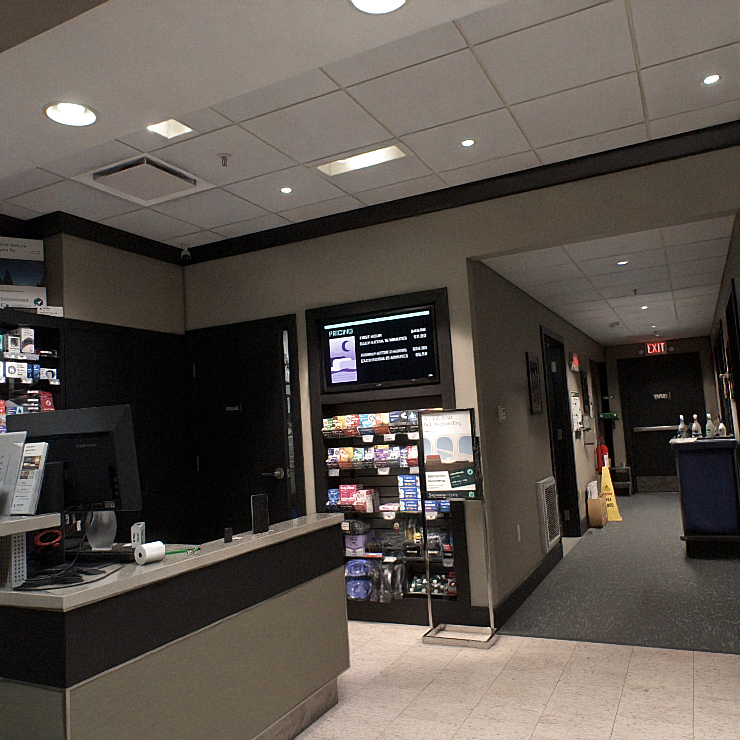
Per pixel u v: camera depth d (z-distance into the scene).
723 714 2.824
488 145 3.730
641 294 6.377
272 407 4.895
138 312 4.976
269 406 4.911
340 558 3.271
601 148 3.872
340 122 3.338
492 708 3.028
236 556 2.552
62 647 1.852
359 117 3.298
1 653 1.967
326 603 3.112
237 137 3.432
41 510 2.232
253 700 2.561
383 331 4.623
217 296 5.300
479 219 4.340
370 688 3.353
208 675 2.351
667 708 2.915
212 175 3.905
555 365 7.388
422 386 4.441
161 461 5.045
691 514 5.771
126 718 2.012
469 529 4.256
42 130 2.637
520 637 3.993
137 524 2.609
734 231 4.187
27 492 2.108
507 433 4.882
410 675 3.495
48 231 4.450
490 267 4.866
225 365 5.179
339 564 3.257
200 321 5.366
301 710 2.921
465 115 3.348
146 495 4.875
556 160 4.010
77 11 1.954
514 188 4.211
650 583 5.056
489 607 3.950
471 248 4.354
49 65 2.195
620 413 10.882
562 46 2.782
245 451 5.023
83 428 2.297
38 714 1.881
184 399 5.344
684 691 3.080
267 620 2.691
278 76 2.351
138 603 2.098
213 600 2.413
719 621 4.055
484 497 4.223
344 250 4.790
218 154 3.620
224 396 5.170
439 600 4.305
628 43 2.791
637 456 10.798
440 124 3.442
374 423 4.604
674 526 7.470
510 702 3.081
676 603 4.490
